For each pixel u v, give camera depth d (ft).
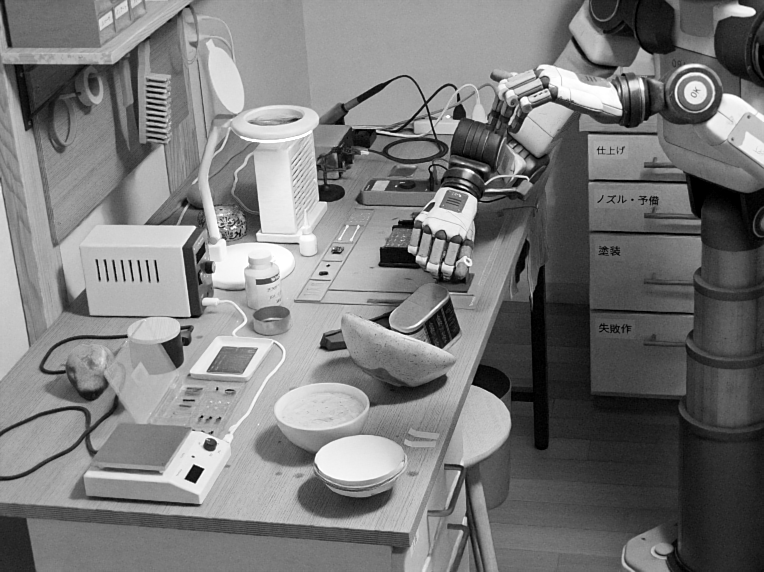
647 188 11.223
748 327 8.227
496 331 13.503
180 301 8.412
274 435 7.277
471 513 9.867
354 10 13.220
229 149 10.853
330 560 6.705
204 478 6.838
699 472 8.594
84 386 7.637
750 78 7.364
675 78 6.153
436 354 7.331
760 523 8.691
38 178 8.318
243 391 7.682
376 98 13.507
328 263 8.975
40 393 7.804
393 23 13.190
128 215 9.847
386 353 7.304
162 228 8.505
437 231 7.455
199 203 9.807
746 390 8.340
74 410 7.622
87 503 6.854
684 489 8.755
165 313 8.460
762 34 7.227
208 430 7.360
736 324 8.214
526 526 10.806
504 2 12.899
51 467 7.150
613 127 11.070
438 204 7.569
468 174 7.615
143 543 6.897
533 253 10.161
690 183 8.173
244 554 6.796
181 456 6.928
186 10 10.617
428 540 7.099
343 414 7.077
